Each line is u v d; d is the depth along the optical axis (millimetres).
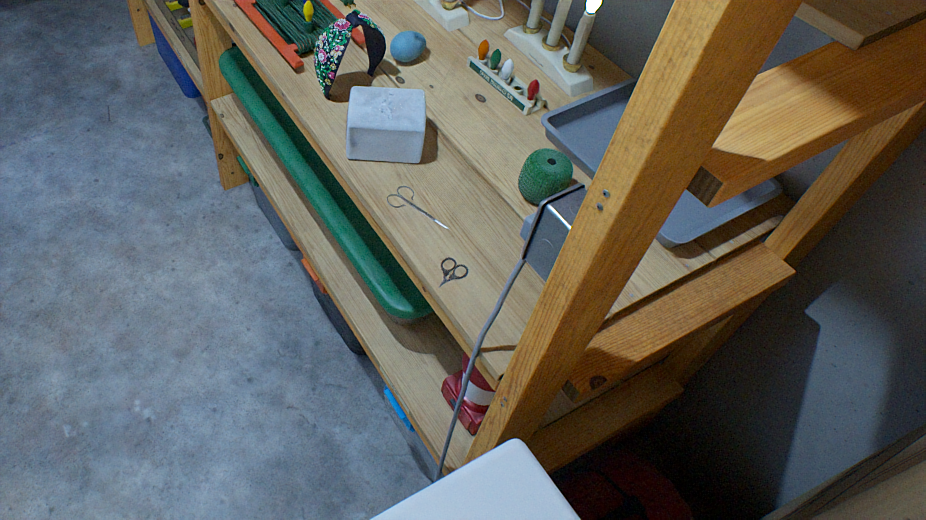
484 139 1200
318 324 1896
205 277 2006
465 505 767
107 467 1655
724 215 1027
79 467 1657
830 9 708
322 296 1841
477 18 1431
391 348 1403
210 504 1594
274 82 1322
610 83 1288
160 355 1846
